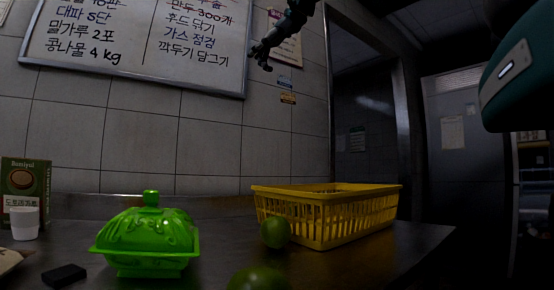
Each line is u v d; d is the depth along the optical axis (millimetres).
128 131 655
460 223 1537
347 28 1576
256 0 994
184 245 291
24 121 461
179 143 752
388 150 3116
